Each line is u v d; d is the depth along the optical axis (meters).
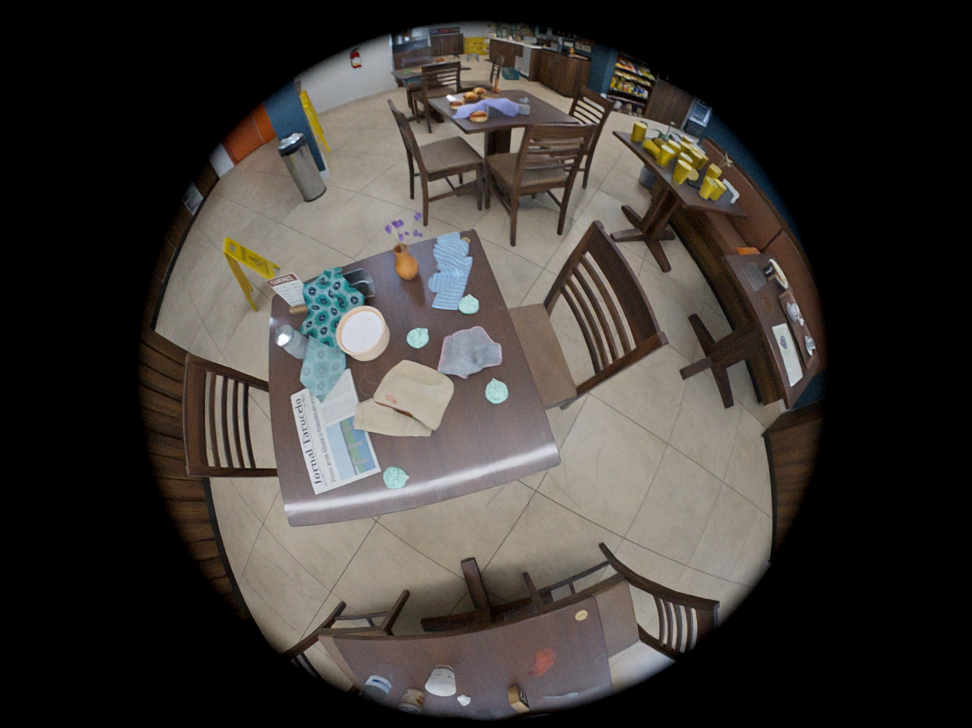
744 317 1.418
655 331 0.600
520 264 1.726
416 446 0.659
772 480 1.212
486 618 0.930
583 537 1.232
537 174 1.401
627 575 0.802
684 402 1.449
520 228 1.831
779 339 0.765
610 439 1.390
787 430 1.062
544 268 1.722
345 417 0.671
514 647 0.487
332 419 0.668
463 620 1.019
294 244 1.834
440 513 1.277
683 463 1.335
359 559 1.181
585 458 1.362
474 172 2.058
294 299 0.727
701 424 1.403
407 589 1.136
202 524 0.963
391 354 0.732
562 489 1.315
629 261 1.765
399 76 1.727
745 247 1.344
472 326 0.757
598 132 1.435
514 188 1.350
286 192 2.113
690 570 1.109
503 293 1.655
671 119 2.812
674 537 1.196
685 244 1.843
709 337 1.500
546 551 1.214
